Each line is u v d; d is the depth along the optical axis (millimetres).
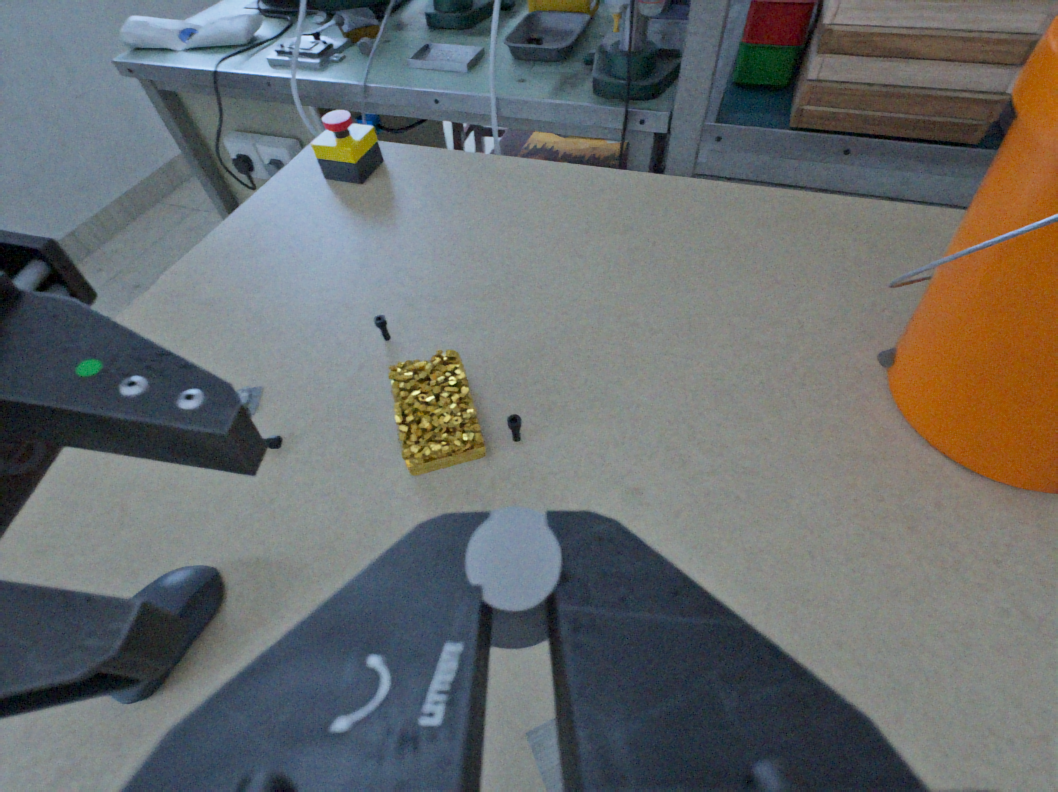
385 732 58
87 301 173
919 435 453
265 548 431
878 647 357
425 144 1464
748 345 528
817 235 624
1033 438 368
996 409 374
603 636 73
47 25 1687
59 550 443
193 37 1071
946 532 401
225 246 694
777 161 761
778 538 407
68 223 1875
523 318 574
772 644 71
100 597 106
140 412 129
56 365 133
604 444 469
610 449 466
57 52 1728
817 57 660
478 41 1002
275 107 1092
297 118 1095
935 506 414
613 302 579
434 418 464
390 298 608
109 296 1805
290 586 411
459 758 54
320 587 409
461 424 464
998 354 353
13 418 135
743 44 769
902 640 359
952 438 419
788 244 618
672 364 520
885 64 643
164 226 2046
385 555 96
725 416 479
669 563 92
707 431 470
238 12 1209
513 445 475
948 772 315
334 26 1108
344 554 424
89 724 362
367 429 497
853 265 589
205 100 1143
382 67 958
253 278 649
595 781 51
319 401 522
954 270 379
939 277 402
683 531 416
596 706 61
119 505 466
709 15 652
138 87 1985
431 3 1070
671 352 529
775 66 780
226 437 130
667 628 75
